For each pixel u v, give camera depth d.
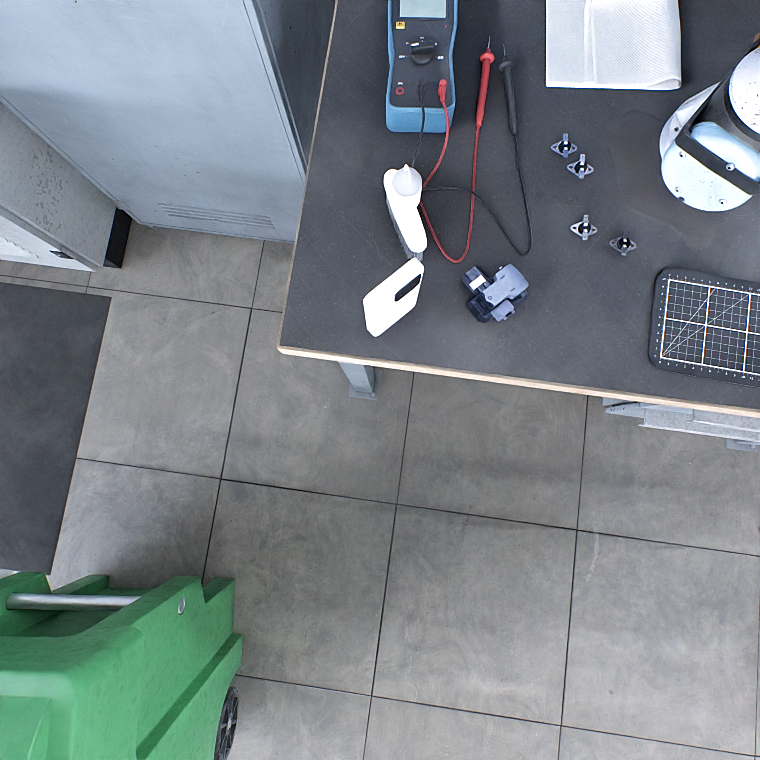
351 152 0.643
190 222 1.350
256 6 0.638
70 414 1.400
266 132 0.891
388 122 0.631
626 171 0.633
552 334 0.605
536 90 0.651
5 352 1.428
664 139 0.626
